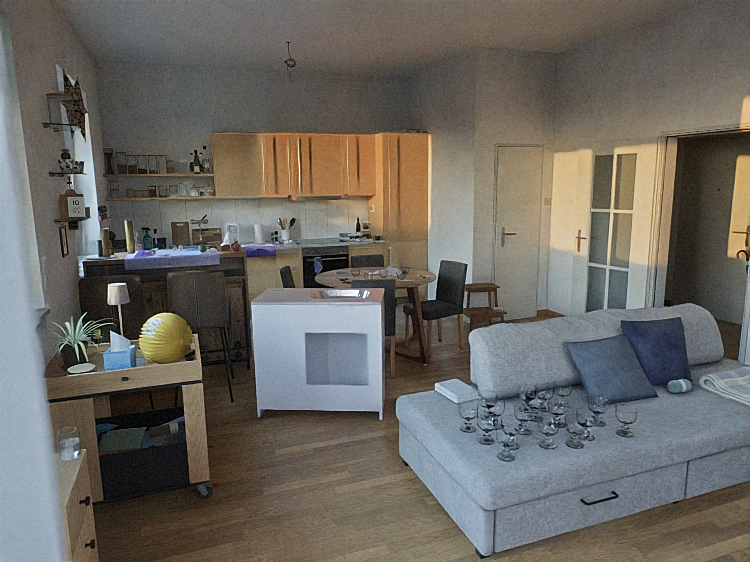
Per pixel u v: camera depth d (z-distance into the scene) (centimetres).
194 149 648.3
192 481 274.6
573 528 244.3
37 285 306.8
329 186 676.9
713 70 429.0
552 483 229.5
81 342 266.1
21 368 29.6
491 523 227.2
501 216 604.4
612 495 249.3
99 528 259.4
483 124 581.3
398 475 302.3
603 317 330.5
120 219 632.3
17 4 301.4
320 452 329.3
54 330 328.2
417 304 478.5
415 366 479.3
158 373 260.2
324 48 562.7
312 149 662.1
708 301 630.3
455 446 248.1
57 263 349.3
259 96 664.1
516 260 620.8
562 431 260.8
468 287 576.9
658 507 269.5
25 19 316.1
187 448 270.9
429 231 703.3
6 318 29.0
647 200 490.7
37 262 305.0
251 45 546.1
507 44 557.0
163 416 312.3
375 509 271.3
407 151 678.6
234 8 429.8
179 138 640.7
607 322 326.8
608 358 300.6
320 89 688.1
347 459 320.5
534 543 244.2
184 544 247.0
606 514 250.0
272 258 641.8
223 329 437.7
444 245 665.8
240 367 483.3
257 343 370.6
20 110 291.2
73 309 387.5
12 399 29.7
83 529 188.6
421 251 707.9
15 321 29.1
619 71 518.6
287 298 373.9
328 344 409.2
